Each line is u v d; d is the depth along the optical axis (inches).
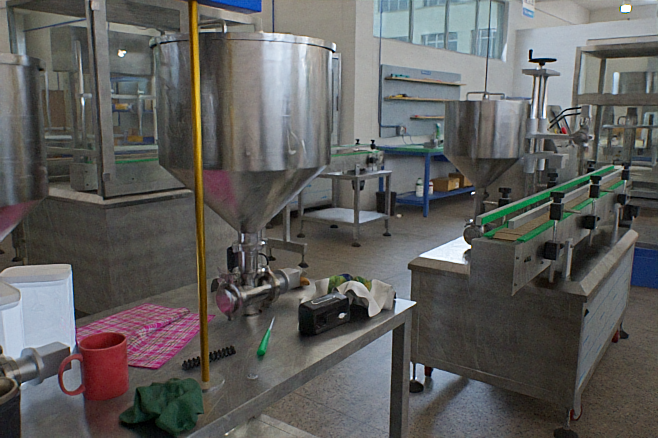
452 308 92.59
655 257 168.08
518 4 388.59
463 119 94.97
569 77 372.88
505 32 381.37
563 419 90.32
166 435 35.09
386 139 283.63
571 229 85.98
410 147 269.18
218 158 45.80
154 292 123.48
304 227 239.63
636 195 184.45
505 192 76.08
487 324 89.40
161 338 49.80
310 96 47.77
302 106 47.21
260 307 58.24
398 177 296.73
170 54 46.07
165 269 125.23
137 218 117.71
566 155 99.87
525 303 85.32
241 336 50.67
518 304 85.98
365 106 266.52
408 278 166.82
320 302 52.29
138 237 118.45
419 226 243.84
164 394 36.46
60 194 120.19
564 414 91.83
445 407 93.70
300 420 89.37
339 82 259.88
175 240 126.61
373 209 282.36
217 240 137.22
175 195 124.42
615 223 118.34
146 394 36.00
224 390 40.82
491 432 86.45
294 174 48.38
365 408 93.17
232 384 41.73
